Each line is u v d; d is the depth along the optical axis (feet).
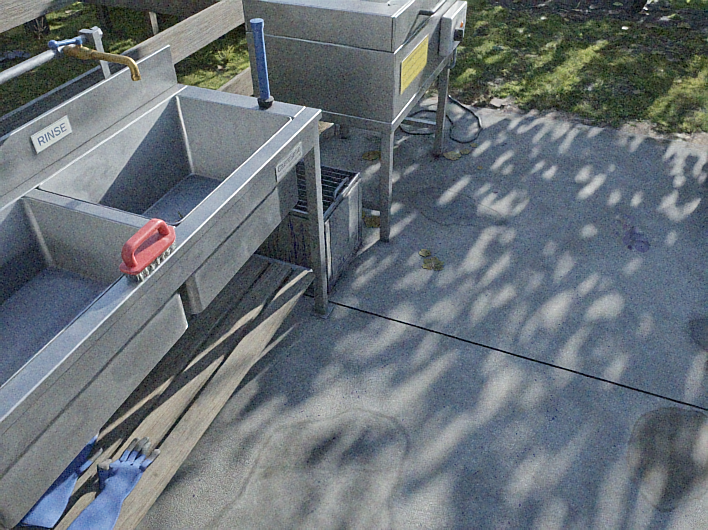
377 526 5.721
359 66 7.453
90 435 4.322
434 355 7.342
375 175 10.501
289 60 7.790
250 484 6.066
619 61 14.185
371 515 5.805
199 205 4.886
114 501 5.165
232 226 5.126
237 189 5.048
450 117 12.147
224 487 6.044
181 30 8.581
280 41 7.675
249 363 6.343
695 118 11.884
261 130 6.295
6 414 3.339
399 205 9.794
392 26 6.997
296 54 7.698
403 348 7.434
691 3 17.407
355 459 6.269
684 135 11.421
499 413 6.686
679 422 6.566
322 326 7.736
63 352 3.679
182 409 5.934
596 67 14.011
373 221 9.451
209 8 9.083
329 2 7.339
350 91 7.713
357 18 7.092
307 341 7.541
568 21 16.338
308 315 7.891
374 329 7.686
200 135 6.673
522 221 9.423
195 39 8.916
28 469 3.837
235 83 10.165
